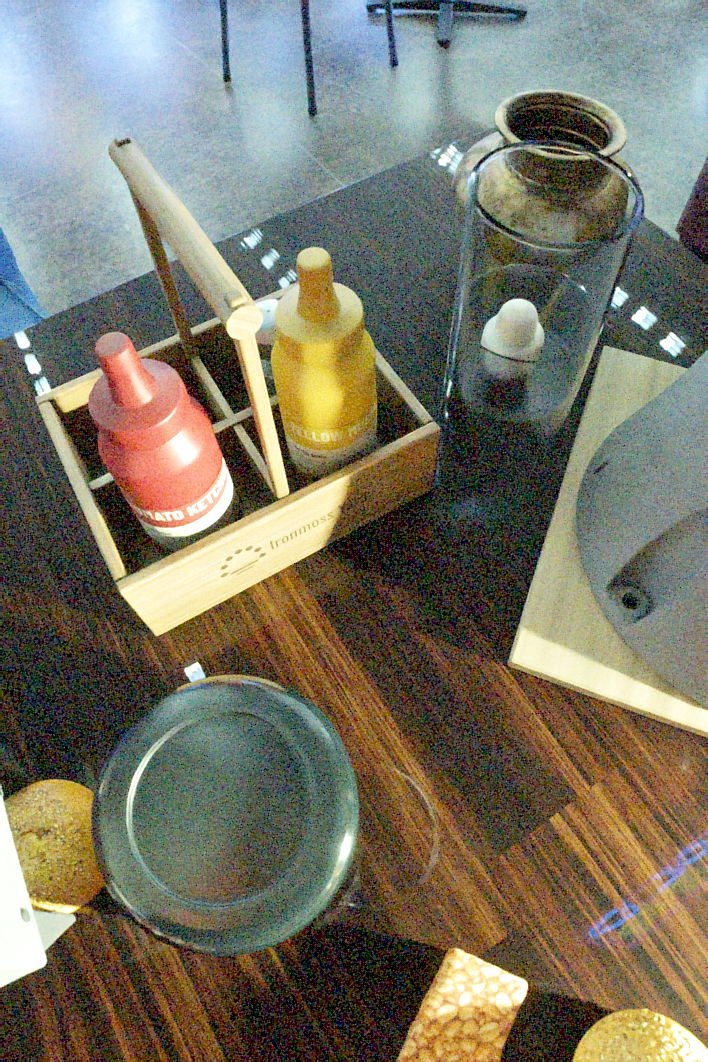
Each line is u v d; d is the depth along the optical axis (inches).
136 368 11.82
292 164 75.11
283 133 78.30
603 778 14.74
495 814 14.49
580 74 83.69
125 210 72.51
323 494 15.63
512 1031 12.40
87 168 77.08
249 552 15.92
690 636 14.13
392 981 12.99
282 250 23.53
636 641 15.33
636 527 14.79
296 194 72.38
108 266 68.11
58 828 13.42
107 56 91.63
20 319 47.23
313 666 16.25
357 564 17.52
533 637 15.88
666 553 14.58
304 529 16.42
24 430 20.15
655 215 68.84
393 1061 12.25
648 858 13.86
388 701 15.77
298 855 11.89
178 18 96.52
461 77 83.53
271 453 13.89
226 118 80.63
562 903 13.55
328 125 78.74
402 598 17.01
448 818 14.50
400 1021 12.60
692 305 21.53
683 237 39.31
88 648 16.72
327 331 13.11
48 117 83.99
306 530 16.55
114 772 12.70
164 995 12.96
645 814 14.31
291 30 92.19
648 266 22.47
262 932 11.32
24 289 61.02
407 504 18.35
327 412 14.40
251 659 16.40
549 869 13.90
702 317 21.26
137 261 68.25
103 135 80.53
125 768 12.72
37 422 20.27
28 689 16.26
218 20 95.29
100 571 17.74
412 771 15.00
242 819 12.34
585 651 15.66
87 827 13.70
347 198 24.78
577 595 16.34
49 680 16.35
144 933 13.57
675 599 14.11
